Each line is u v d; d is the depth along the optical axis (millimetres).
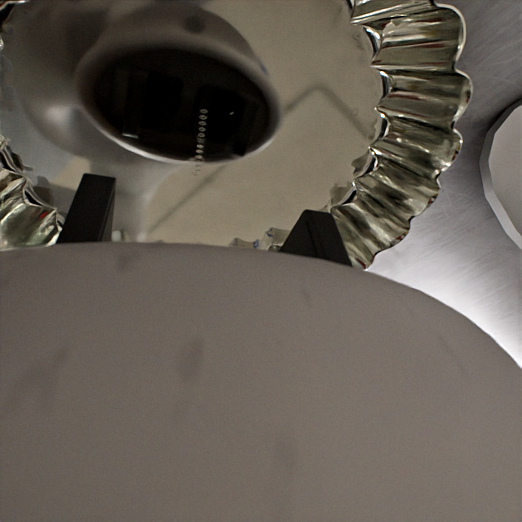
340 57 80
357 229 101
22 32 70
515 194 104
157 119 84
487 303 153
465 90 72
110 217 55
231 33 74
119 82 78
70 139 84
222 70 79
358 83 84
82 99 79
